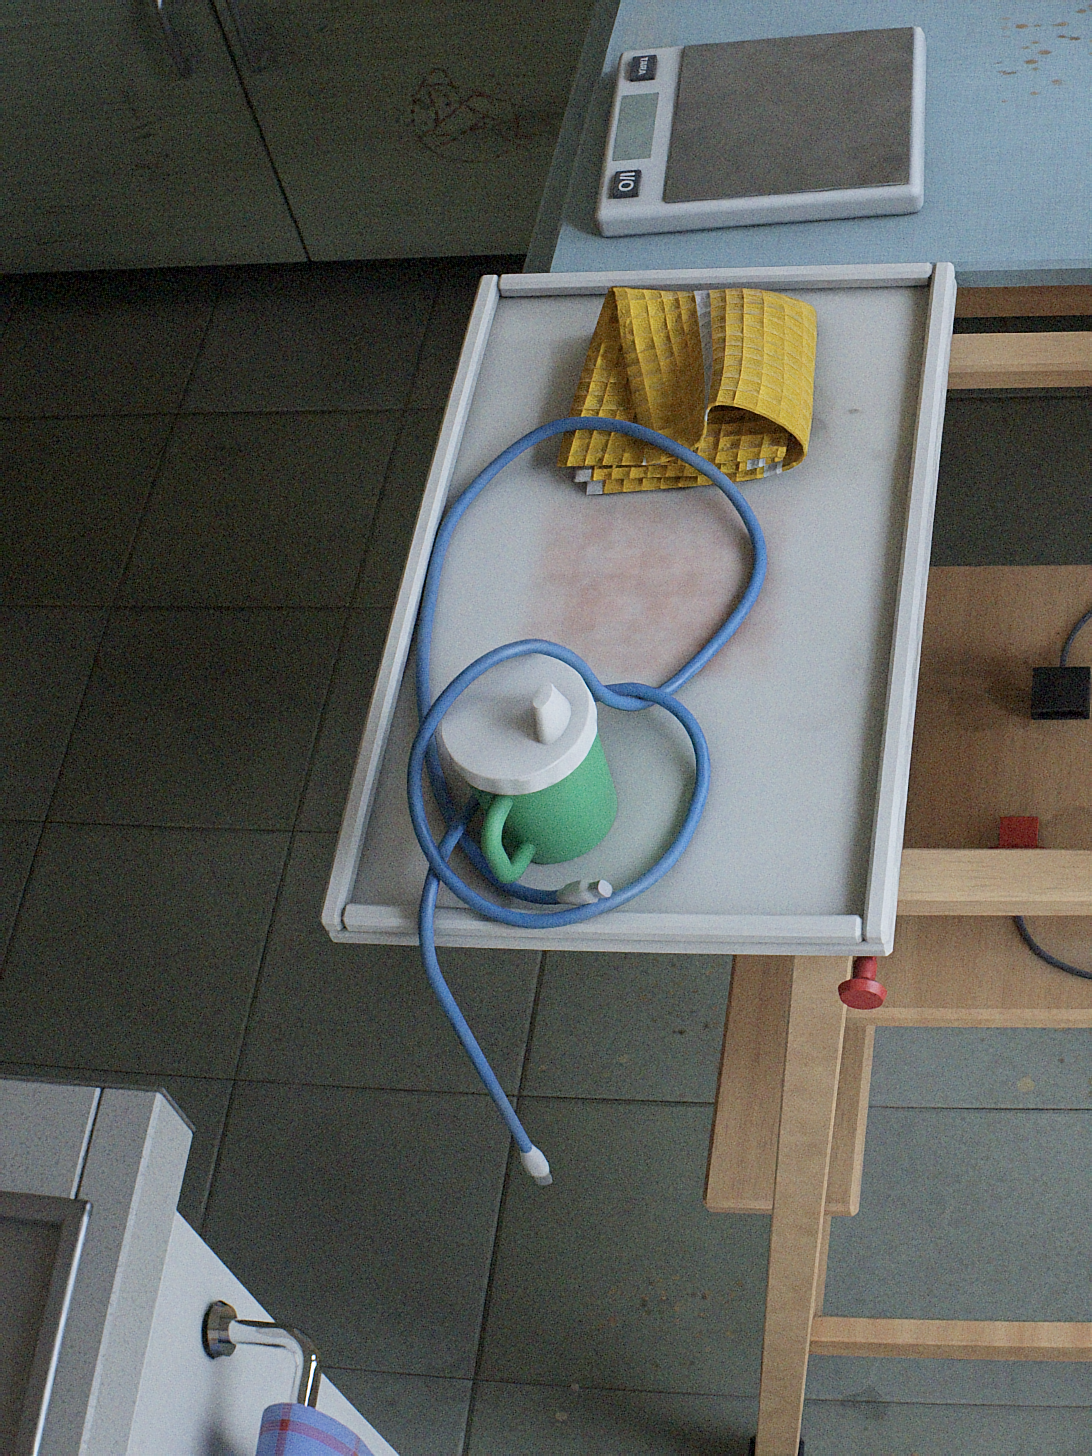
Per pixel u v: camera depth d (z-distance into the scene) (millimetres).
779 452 1379
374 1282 1873
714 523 1379
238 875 2135
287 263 2626
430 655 1331
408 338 2557
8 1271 945
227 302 2613
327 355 2550
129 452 2479
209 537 2396
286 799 2186
